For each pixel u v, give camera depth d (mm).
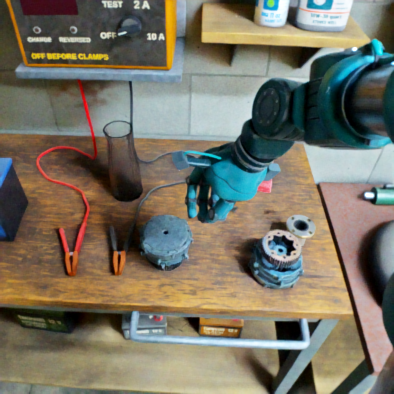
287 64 952
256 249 781
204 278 786
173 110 1067
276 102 416
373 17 853
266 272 746
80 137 1135
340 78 310
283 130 417
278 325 1542
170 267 788
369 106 259
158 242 744
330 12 706
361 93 274
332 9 702
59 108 1080
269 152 482
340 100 305
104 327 1345
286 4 724
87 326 1346
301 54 923
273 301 750
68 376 1219
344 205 1161
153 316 1266
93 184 988
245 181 519
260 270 761
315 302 749
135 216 895
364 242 1057
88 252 831
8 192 821
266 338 1321
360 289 949
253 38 729
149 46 737
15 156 1068
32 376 1216
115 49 744
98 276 788
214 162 523
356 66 306
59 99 1058
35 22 709
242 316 790
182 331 1337
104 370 1236
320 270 804
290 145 487
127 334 1278
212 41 737
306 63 894
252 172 509
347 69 308
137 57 754
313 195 967
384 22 860
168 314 799
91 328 1341
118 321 1362
